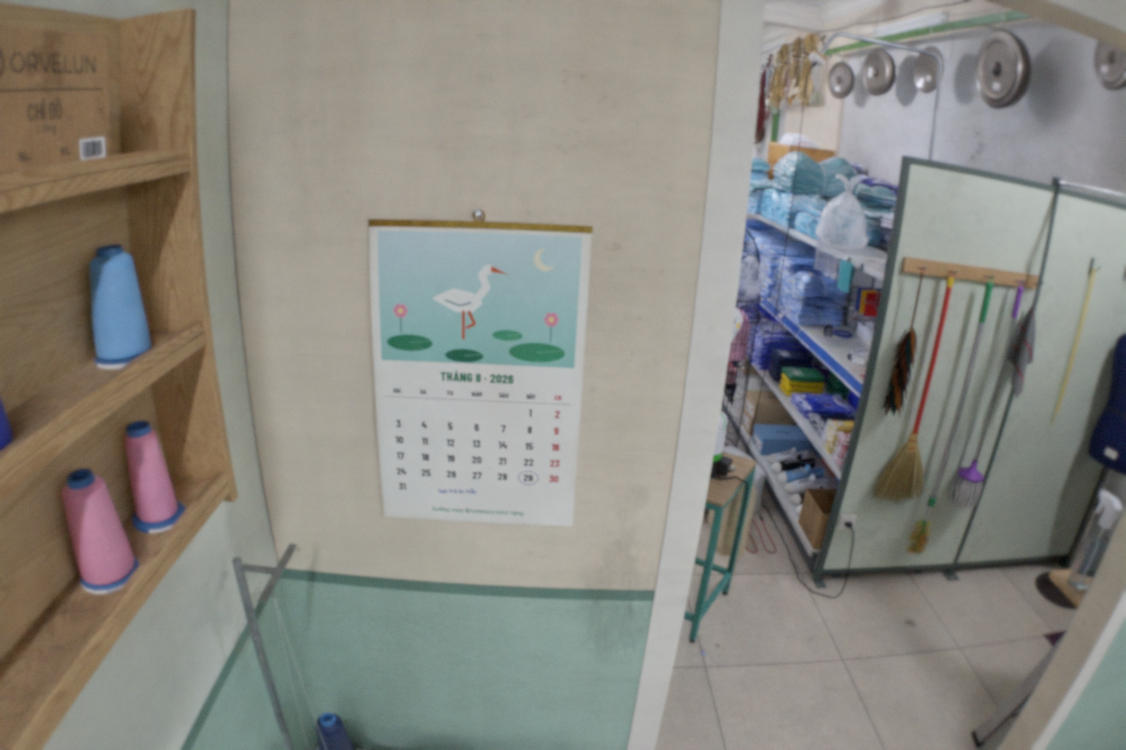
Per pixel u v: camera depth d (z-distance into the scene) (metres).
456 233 0.857
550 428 0.961
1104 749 1.401
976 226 2.300
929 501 2.692
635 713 1.200
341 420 0.964
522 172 0.834
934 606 2.729
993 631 2.534
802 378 3.714
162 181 0.576
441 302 0.892
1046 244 2.316
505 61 0.780
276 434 0.973
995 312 2.433
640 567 1.066
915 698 2.210
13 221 0.420
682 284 0.891
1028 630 2.515
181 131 0.559
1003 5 0.805
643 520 1.031
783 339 4.091
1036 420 2.626
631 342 0.922
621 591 1.085
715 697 2.274
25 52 0.332
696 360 0.928
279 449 0.983
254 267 0.875
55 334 0.490
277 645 1.052
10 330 0.429
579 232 0.858
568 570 1.067
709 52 0.775
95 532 0.486
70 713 0.490
